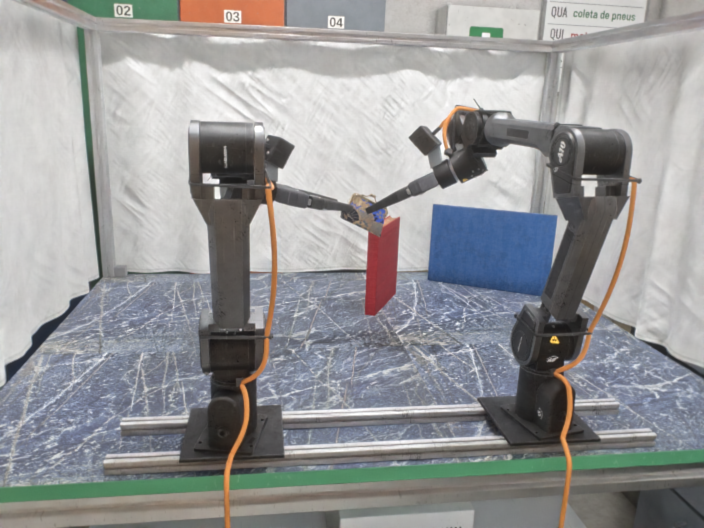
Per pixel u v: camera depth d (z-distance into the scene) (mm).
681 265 1233
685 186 1214
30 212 1212
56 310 1330
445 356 1195
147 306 1422
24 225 1184
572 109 1624
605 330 1367
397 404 997
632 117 1377
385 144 1701
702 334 1177
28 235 1204
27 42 1164
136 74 1555
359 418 921
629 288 1395
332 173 1712
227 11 1793
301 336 1272
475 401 1016
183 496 804
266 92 1620
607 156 749
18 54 1138
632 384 1099
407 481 847
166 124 1609
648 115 1316
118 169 1624
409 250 1787
